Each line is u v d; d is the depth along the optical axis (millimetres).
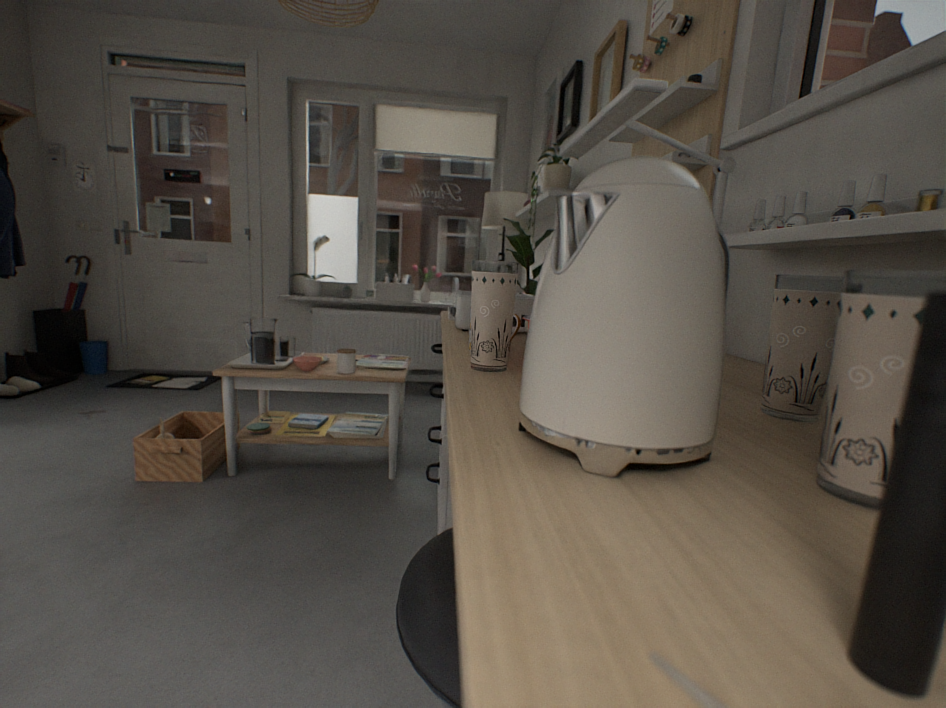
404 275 3479
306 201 3521
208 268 3476
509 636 192
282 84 3296
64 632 1102
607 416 344
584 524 282
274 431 2032
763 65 1025
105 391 2992
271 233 3464
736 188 1041
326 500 1782
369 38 3281
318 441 1950
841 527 296
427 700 982
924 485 164
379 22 3057
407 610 548
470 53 3354
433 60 3343
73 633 1101
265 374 1844
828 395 348
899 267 666
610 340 339
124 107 3248
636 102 817
